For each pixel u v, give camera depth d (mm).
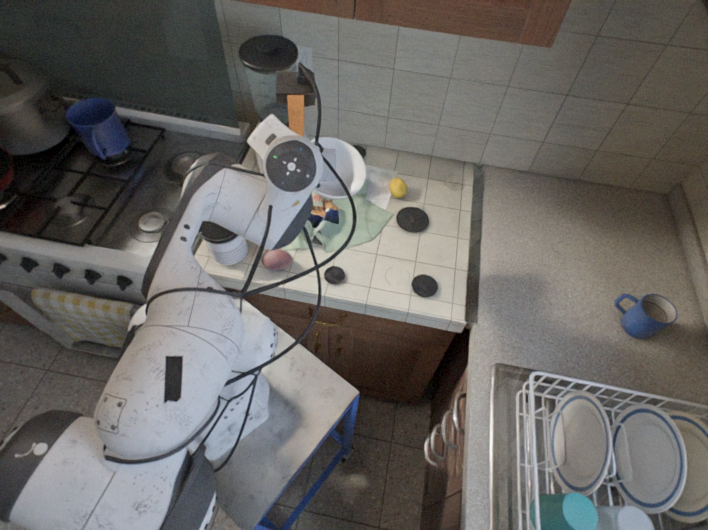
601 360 1045
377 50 1176
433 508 1325
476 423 945
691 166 1286
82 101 1265
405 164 1399
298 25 1163
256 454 971
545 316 1106
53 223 1197
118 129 1273
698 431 788
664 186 1360
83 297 1230
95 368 1878
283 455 972
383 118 1349
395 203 1301
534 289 1151
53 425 431
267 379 1067
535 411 917
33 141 1265
